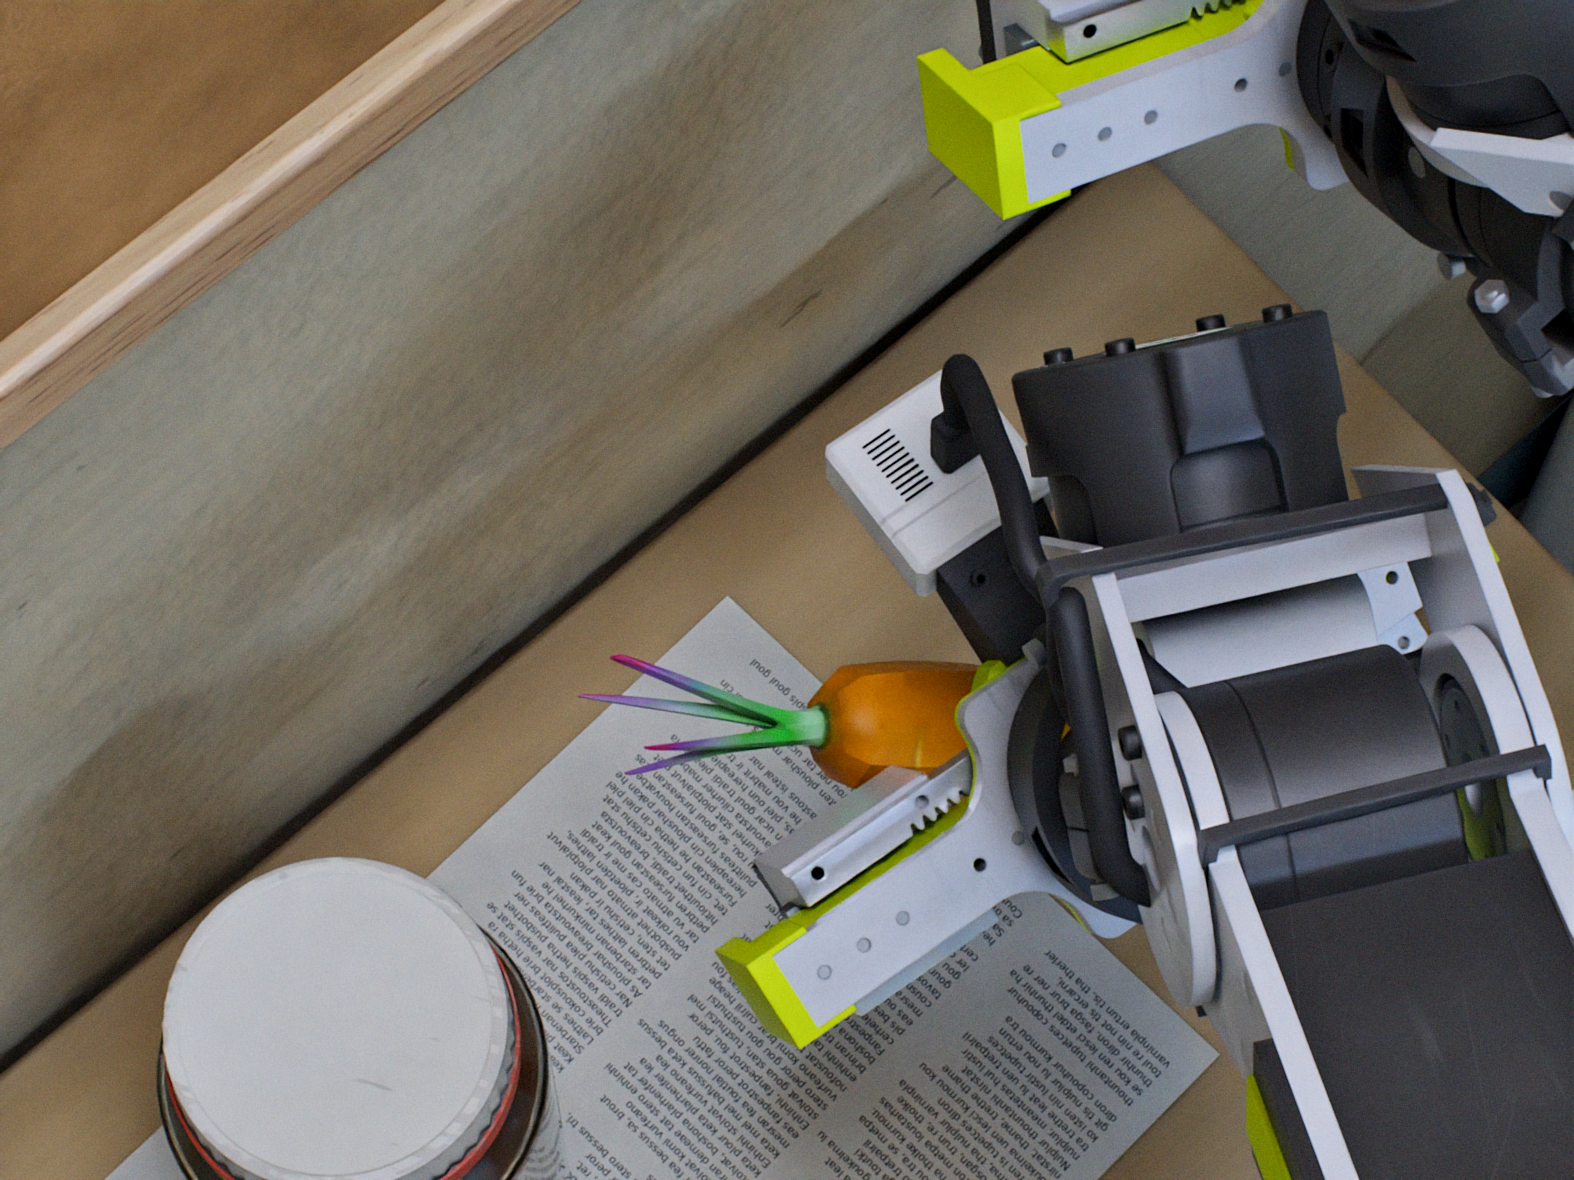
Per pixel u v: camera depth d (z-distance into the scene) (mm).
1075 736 736
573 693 1101
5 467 814
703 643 1106
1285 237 1368
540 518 1057
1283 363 778
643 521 1116
